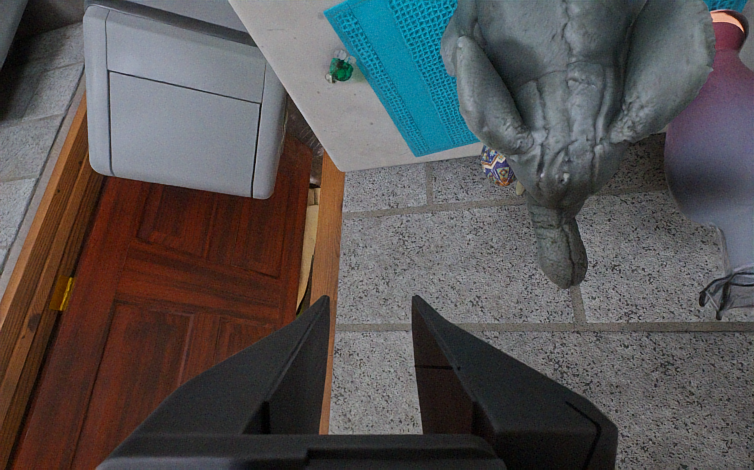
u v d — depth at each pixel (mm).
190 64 656
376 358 614
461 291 616
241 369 77
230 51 662
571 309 562
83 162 1141
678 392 491
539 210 334
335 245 745
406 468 51
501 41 274
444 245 653
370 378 605
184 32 646
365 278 672
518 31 260
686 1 200
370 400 592
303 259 1937
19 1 1168
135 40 627
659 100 218
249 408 63
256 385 71
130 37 624
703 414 476
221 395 67
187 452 53
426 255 656
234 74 675
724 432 464
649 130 232
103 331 1086
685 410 482
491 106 250
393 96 482
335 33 399
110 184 1178
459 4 309
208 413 62
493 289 604
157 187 1306
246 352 85
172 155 705
